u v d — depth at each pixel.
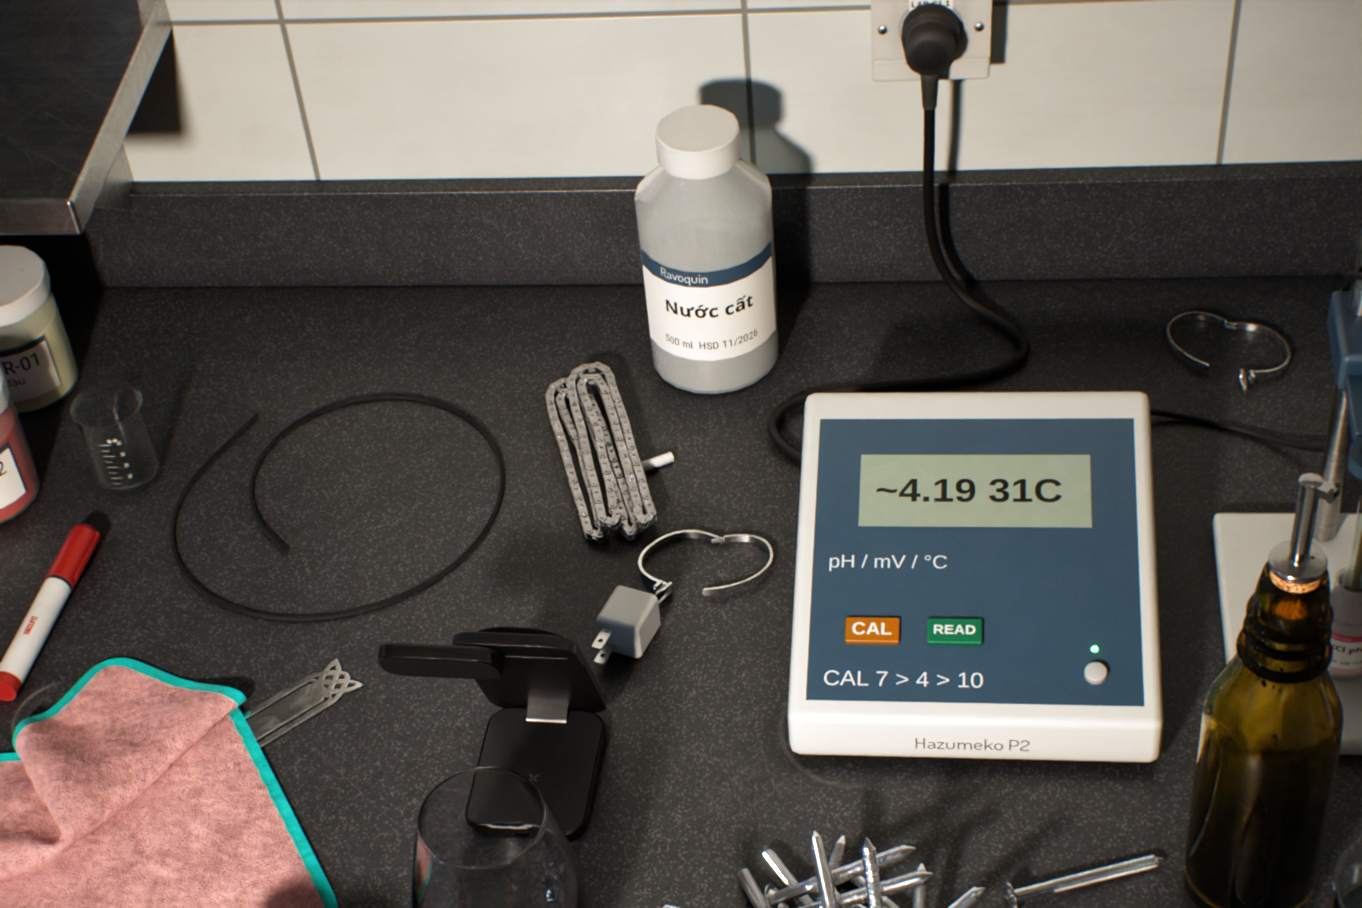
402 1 1.475
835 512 1.320
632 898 1.226
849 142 1.514
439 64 1.505
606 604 1.343
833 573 1.298
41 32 1.471
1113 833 1.227
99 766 1.305
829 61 1.472
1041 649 1.256
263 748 1.326
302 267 1.616
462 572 1.413
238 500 1.478
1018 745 1.248
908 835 1.239
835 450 1.343
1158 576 1.355
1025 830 1.234
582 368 1.515
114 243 1.620
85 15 1.481
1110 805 1.240
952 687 1.250
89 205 1.366
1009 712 1.238
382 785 1.298
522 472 1.472
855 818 1.250
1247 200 1.495
